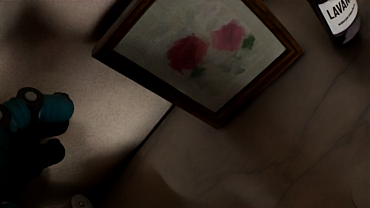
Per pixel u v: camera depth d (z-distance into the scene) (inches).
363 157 11.07
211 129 16.71
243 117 15.58
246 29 12.87
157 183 18.26
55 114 4.53
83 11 12.23
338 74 12.72
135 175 19.70
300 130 13.38
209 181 15.91
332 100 12.66
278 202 13.15
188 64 13.48
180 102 14.40
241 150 15.16
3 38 10.85
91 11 12.43
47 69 13.17
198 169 16.58
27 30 11.33
